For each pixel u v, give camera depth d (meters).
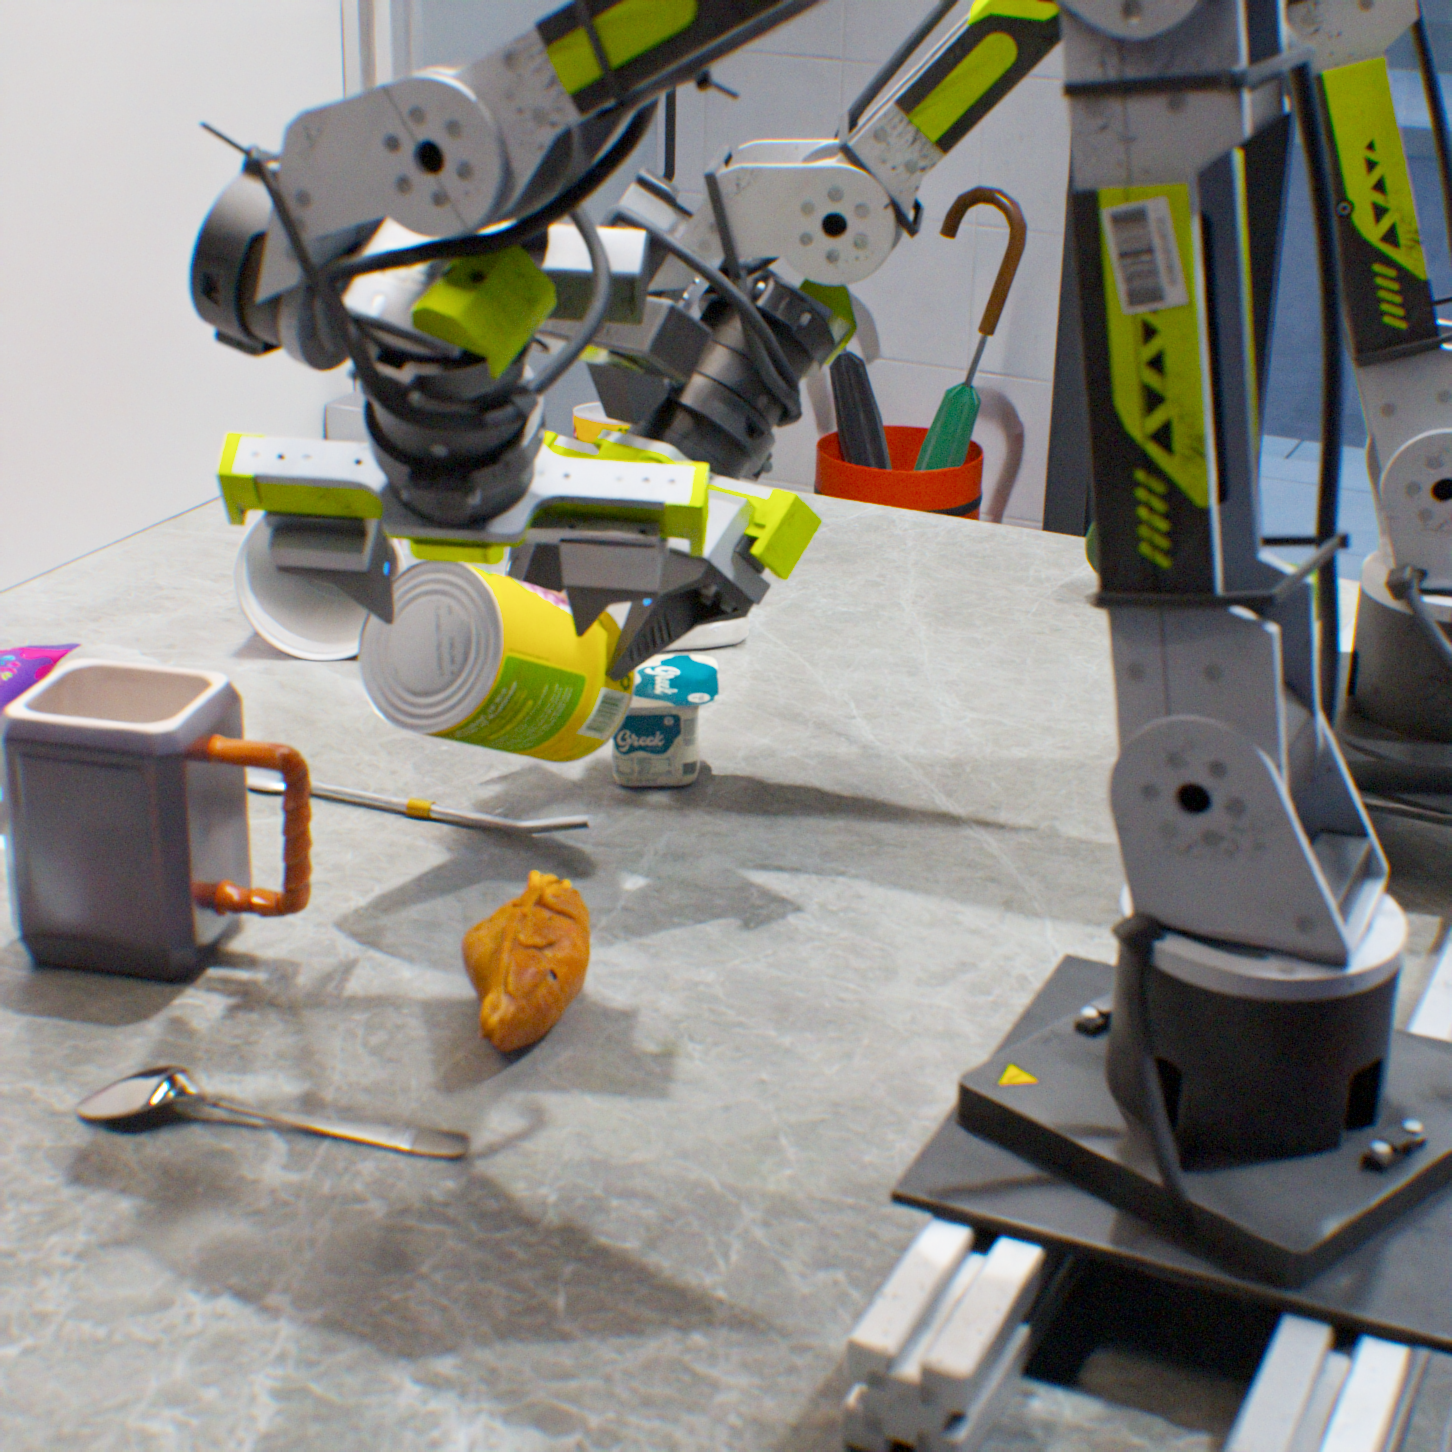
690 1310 0.830
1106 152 0.740
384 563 1.008
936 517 1.646
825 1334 0.820
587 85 0.794
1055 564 1.563
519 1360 0.803
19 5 1.384
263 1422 0.771
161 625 1.416
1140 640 0.788
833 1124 0.941
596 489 0.945
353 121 0.830
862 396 3.287
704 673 1.229
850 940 1.081
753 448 1.132
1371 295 1.093
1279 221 3.343
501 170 0.815
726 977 1.047
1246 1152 0.815
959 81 1.077
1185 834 0.798
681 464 0.952
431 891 1.113
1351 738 1.153
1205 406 0.753
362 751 1.257
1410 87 10.161
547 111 0.807
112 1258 0.848
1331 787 0.842
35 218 1.428
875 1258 0.861
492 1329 0.818
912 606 1.483
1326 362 0.801
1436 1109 0.848
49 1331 0.810
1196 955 0.803
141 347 1.537
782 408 1.150
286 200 0.851
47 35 1.410
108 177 1.480
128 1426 0.767
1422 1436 0.781
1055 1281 0.826
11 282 1.419
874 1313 0.766
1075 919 1.107
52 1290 0.830
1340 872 0.816
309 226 0.851
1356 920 0.819
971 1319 0.764
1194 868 0.801
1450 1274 0.784
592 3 0.784
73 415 1.489
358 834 1.166
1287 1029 0.797
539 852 1.154
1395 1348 0.757
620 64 0.786
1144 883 0.810
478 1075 0.967
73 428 1.492
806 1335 0.820
